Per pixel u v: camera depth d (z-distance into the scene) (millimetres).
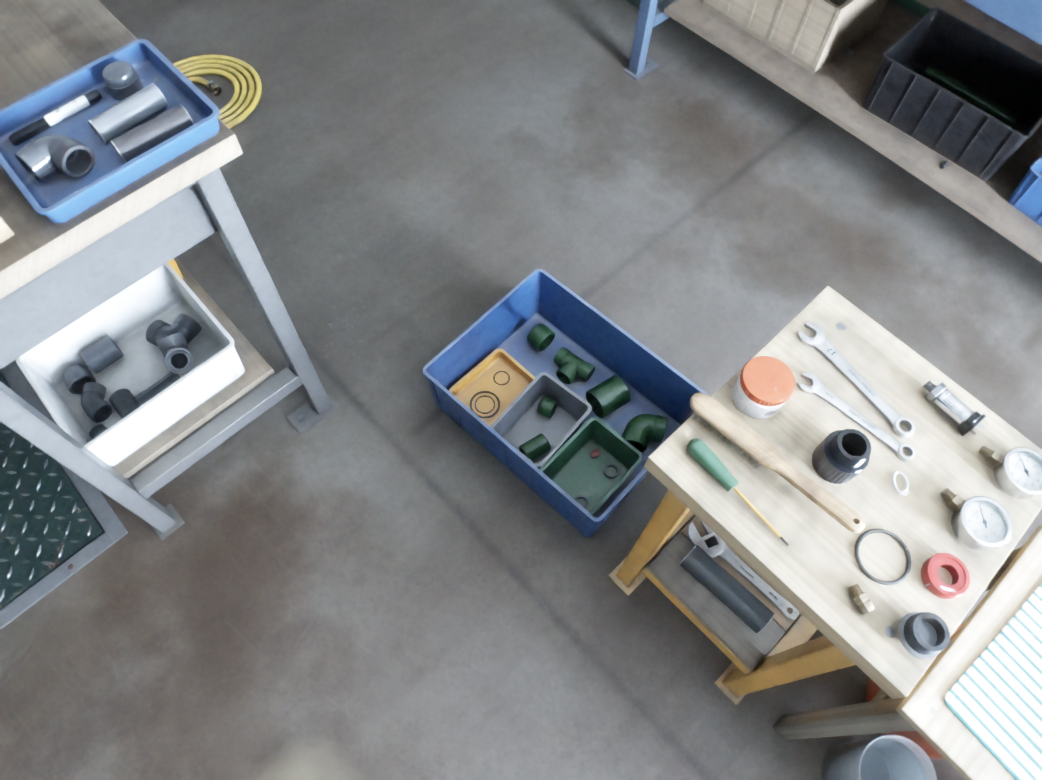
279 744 1366
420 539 1561
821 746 1383
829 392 995
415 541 1559
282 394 1520
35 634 1445
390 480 1622
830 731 1172
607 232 1968
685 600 1300
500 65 2278
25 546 1531
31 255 852
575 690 1425
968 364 1799
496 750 1371
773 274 1915
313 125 2137
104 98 972
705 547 1333
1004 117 1882
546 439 1621
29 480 1601
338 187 2024
